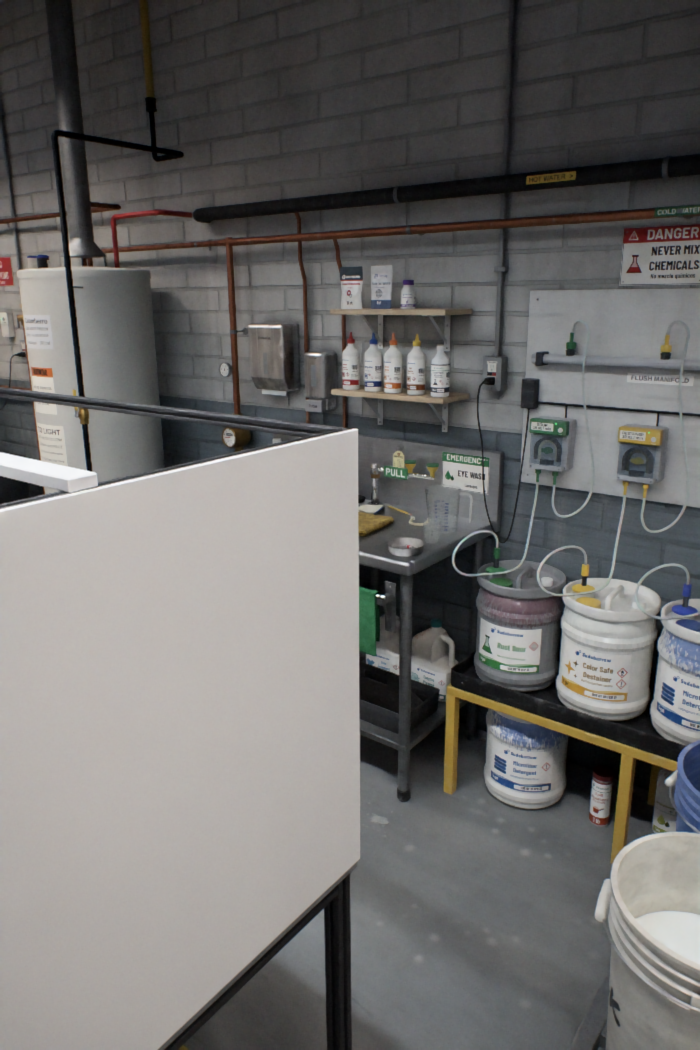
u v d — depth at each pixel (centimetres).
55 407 335.1
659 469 239.5
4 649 78.0
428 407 294.0
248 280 335.3
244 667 107.6
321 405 313.4
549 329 256.9
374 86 277.2
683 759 151.8
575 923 217.0
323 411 326.6
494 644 253.7
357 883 232.5
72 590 83.2
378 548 256.8
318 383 312.3
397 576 322.1
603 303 244.2
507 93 246.6
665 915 133.0
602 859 241.5
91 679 87.2
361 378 310.2
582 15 230.1
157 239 364.5
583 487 262.1
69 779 87.0
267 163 314.6
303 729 121.2
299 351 326.8
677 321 227.8
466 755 296.6
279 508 108.0
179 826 102.5
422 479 299.3
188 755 101.6
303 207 296.5
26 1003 87.3
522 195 253.4
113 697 90.1
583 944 210.0
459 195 257.4
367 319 302.1
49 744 84.1
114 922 96.0
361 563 250.6
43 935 87.7
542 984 198.0
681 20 214.9
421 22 261.1
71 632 84.0
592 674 234.4
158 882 101.0
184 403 379.4
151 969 102.7
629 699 234.9
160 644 94.5
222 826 109.5
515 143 251.1
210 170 334.3
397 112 274.0
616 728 228.4
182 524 94.2
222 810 108.9
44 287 320.7
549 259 252.8
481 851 245.4
